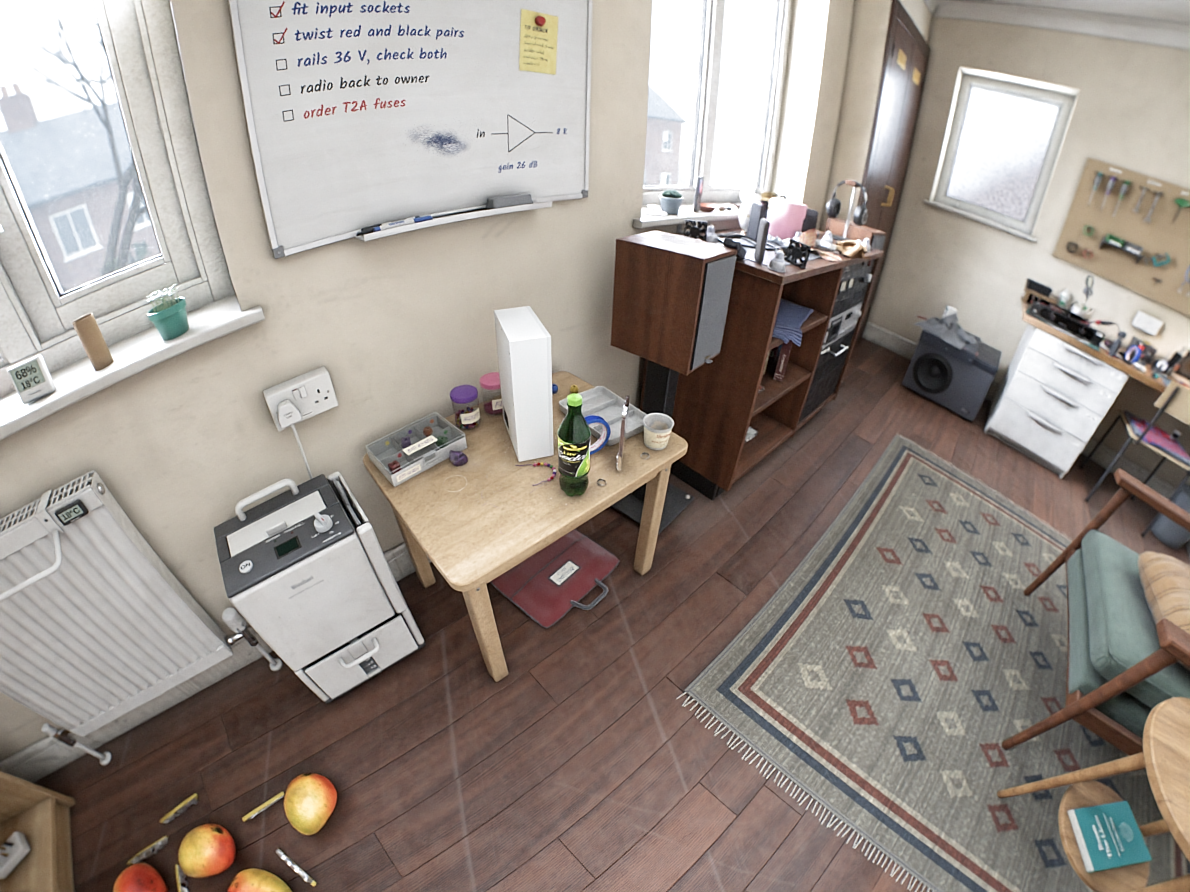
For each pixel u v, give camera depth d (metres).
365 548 0.880
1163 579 0.636
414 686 1.094
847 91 1.649
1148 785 0.637
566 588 1.329
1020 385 1.822
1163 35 0.829
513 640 1.221
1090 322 1.560
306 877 0.667
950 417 2.204
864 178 1.831
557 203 1.086
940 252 2.309
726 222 1.591
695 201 1.433
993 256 2.043
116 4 0.374
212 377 0.735
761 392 1.504
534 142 0.934
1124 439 1.728
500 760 0.958
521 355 0.875
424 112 0.739
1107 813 0.499
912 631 1.188
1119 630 0.656
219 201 0.590
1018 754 0.820
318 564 0.811
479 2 0.654
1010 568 1.342
